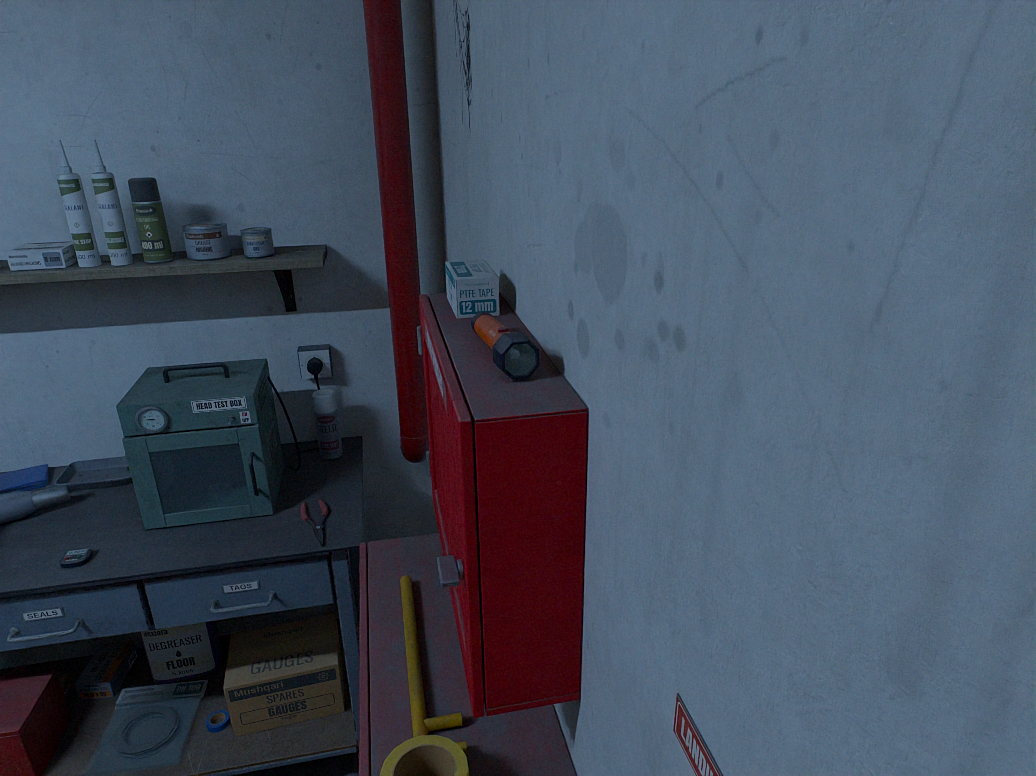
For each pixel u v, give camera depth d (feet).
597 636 2.495
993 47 0.736
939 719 0.899
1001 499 0.777
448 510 3.278
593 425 2.305
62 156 5.239
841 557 1.069
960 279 0.804
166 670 6.799
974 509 0.814
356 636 5.739
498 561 2.486
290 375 6.740
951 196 0.806
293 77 5.805
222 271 5.642
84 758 6.077
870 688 1.029
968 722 0.852
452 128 5.200
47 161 5.652
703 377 1.476
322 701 6.392
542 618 2.628
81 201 5.354
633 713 2.164
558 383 2.540
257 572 5.306
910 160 0.862
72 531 5.527
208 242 5.638
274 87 5.803
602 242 2.045
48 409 6.374
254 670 6.226
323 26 5.715
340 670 6.539
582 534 2.522
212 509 5.570
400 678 3.547
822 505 1.105
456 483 2.718
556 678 2.757
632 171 1.764
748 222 1.244
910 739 0.956
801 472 1.153
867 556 1.009
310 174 6.111
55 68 5.433
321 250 6.066
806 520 1.152
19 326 6.063
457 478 2.472
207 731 6.328
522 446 2.333
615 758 2.409
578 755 2.968
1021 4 0.701
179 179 5.905
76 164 5.703
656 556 1.845
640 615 2.015
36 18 5.292
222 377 5.663
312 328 6.617
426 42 5.921
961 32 0.773
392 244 5.947
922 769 0.938
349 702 6.619
